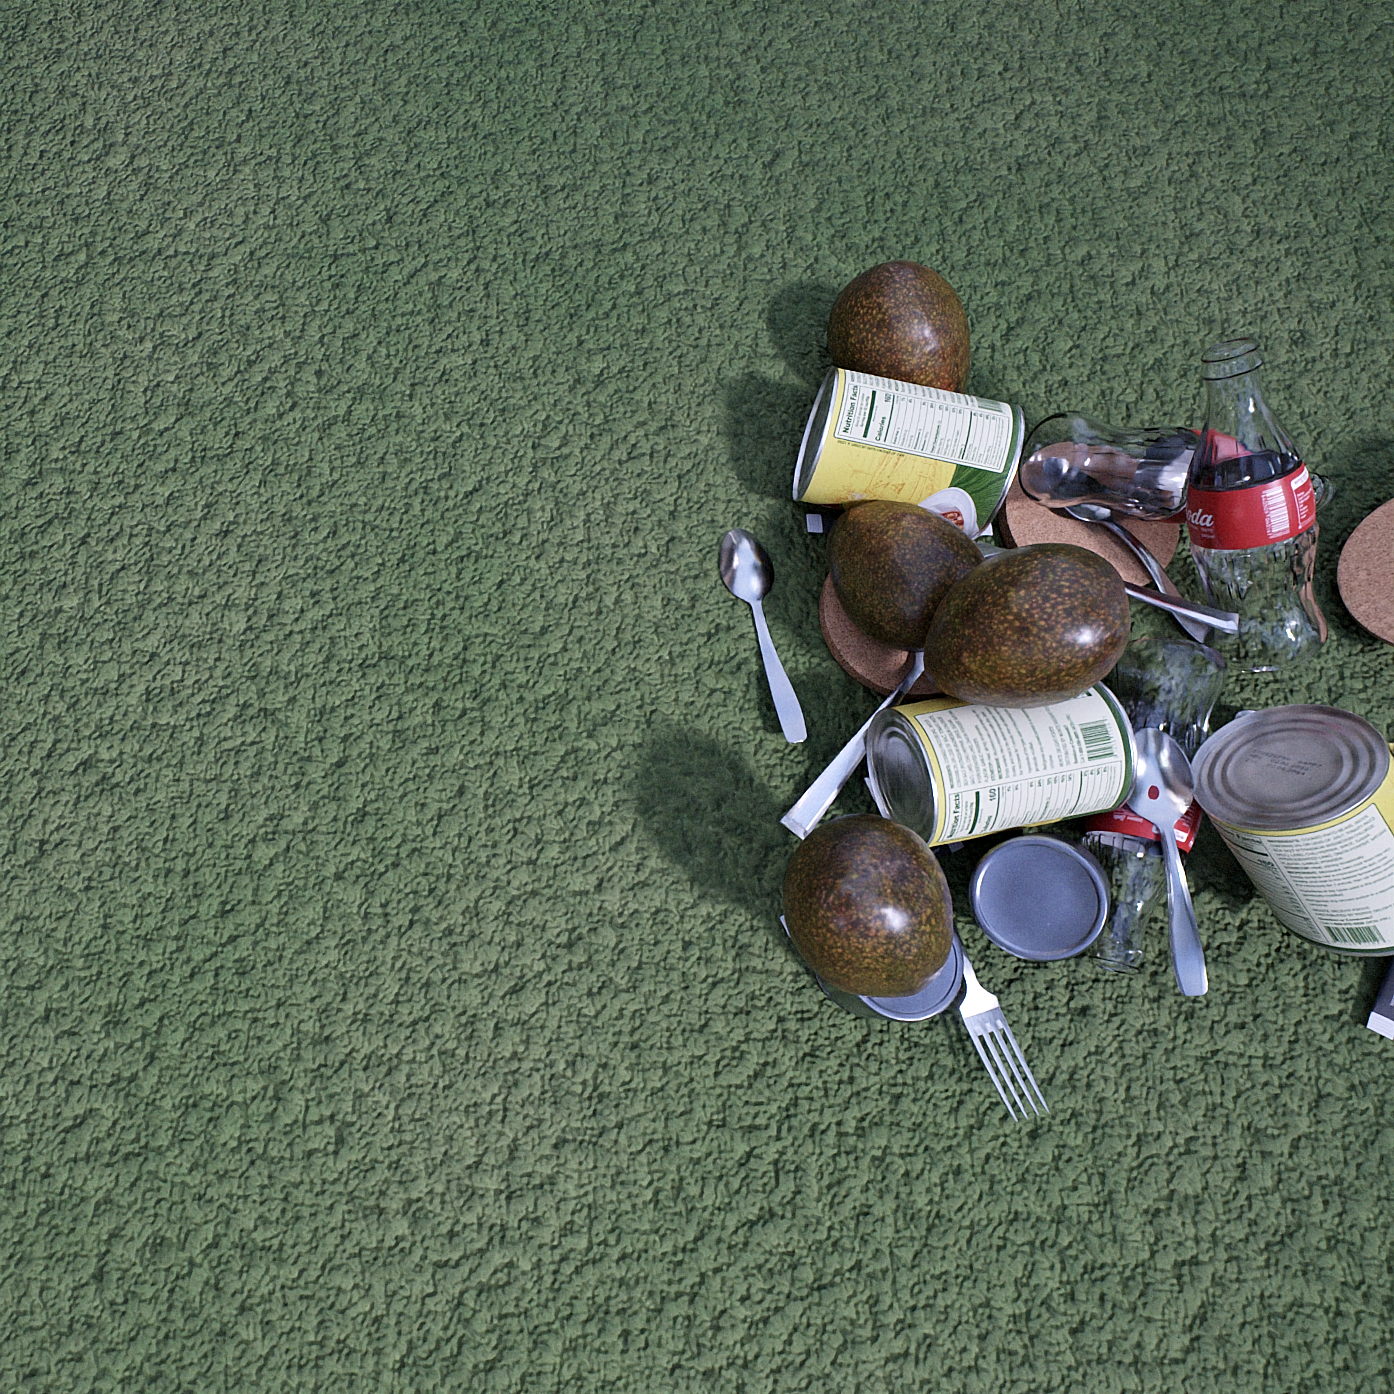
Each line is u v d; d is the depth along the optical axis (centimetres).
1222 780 47.9
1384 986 51.1
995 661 43.5
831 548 54.1
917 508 51.4
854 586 51.6
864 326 55.3
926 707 49.1
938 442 51.8
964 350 55.8
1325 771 44.9
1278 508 48.6
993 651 43.4
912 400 52.4
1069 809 48.1
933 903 40.4
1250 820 45.6
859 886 40.2
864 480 53.3
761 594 57.4
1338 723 46.0
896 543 50.0
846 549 52.5
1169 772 49.1
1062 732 47.0
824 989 51.6
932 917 40.3
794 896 42.6
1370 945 47.3
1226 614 51.2
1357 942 47.4
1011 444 51.5
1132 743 46.9
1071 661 42.0
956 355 55.4
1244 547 50.0
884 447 52.2
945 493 52.7
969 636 44.3
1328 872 45.0
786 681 55.4
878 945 40.2
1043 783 47.0
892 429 52.0
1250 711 54.7
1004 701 45.1
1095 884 46.0
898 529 50.4
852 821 42.5
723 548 58.3
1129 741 47.0
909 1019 46.6
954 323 54.8
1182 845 49.2
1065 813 48.4
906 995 42.9
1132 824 49.6
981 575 44.6
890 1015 46.7
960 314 55.2
